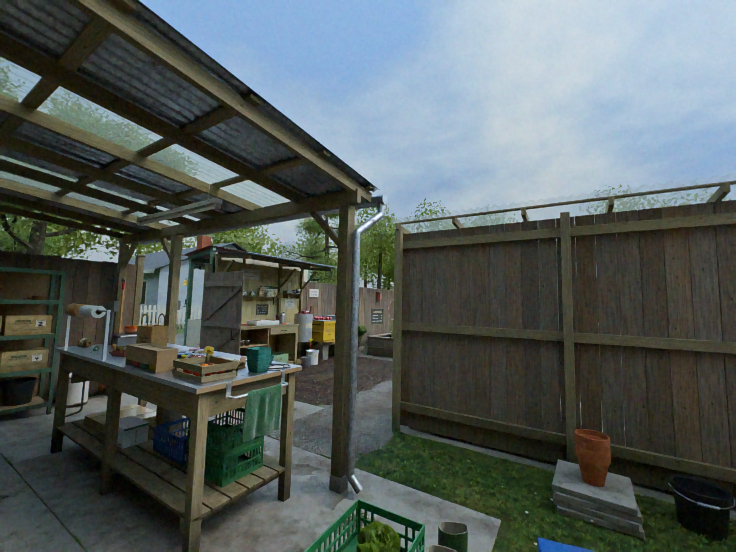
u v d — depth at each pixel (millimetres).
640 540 1865
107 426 2200
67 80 1460
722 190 2245
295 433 3253
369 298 10340
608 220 2652
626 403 2492
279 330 6230
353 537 1185
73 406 3860
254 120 1633
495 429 2935
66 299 4105
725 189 2224
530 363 2865
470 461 2733
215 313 5439
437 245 3384
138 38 1194
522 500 2222
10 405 3435
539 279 2885
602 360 2594
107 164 2485
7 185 2855
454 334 3248
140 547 1719
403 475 2482
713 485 2031
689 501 1944
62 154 2376
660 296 2440
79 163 2385
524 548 1781
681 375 2342
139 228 4238
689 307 2350
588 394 2624
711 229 2323
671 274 2417
